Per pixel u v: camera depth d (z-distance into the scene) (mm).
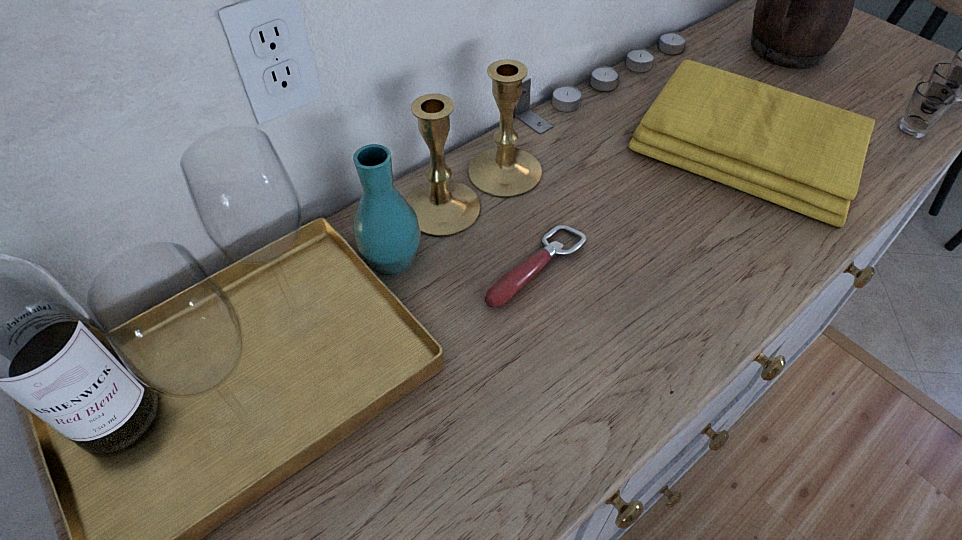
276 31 500
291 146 593
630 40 866
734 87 735
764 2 821
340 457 492
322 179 646
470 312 584
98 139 464
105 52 429
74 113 440
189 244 583
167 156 512
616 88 822
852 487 1262
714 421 908
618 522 570
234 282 602
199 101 501
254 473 477
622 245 637
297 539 450
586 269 616
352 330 565
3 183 435
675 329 568
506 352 554
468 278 611
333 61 564
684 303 587
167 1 436
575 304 588
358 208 565
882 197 680
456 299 594
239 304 586
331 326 568
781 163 645
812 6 775
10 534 654
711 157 679
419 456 492
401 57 614
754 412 1382
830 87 822
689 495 1262
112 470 479
